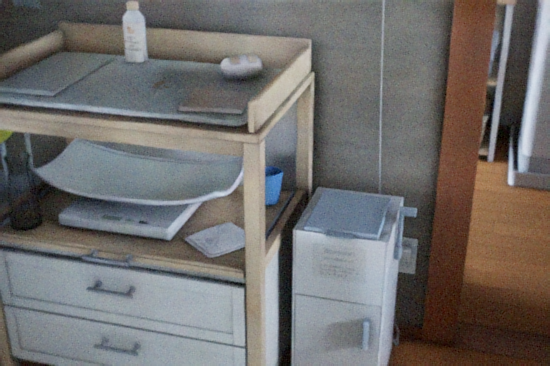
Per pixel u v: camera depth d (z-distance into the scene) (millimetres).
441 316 2357
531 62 3550
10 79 1967
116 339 2066
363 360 2088
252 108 1670
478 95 2045
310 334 2103
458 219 2208
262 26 2151
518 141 3962
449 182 2169
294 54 2117
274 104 1816
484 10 1951
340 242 1956
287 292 2195
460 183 2161
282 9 2114
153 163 2270
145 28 2215
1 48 2423
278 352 2176
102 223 2024
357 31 2081
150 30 2210
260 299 1872
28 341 2164
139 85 1966
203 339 1985
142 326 2015
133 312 2009
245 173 1737
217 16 2176
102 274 1980
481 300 2632
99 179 2203
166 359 2045
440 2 1988
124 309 2014
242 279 1884
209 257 1920
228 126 1739
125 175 2232
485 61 2003
